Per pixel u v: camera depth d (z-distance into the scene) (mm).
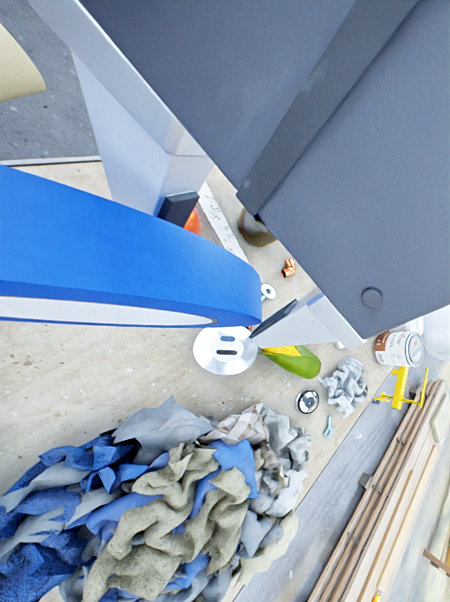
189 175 65
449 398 2409
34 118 607
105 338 256
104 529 224
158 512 221
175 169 59
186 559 249
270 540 336
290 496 369
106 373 257
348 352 570
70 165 234
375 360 660
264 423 349
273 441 396
